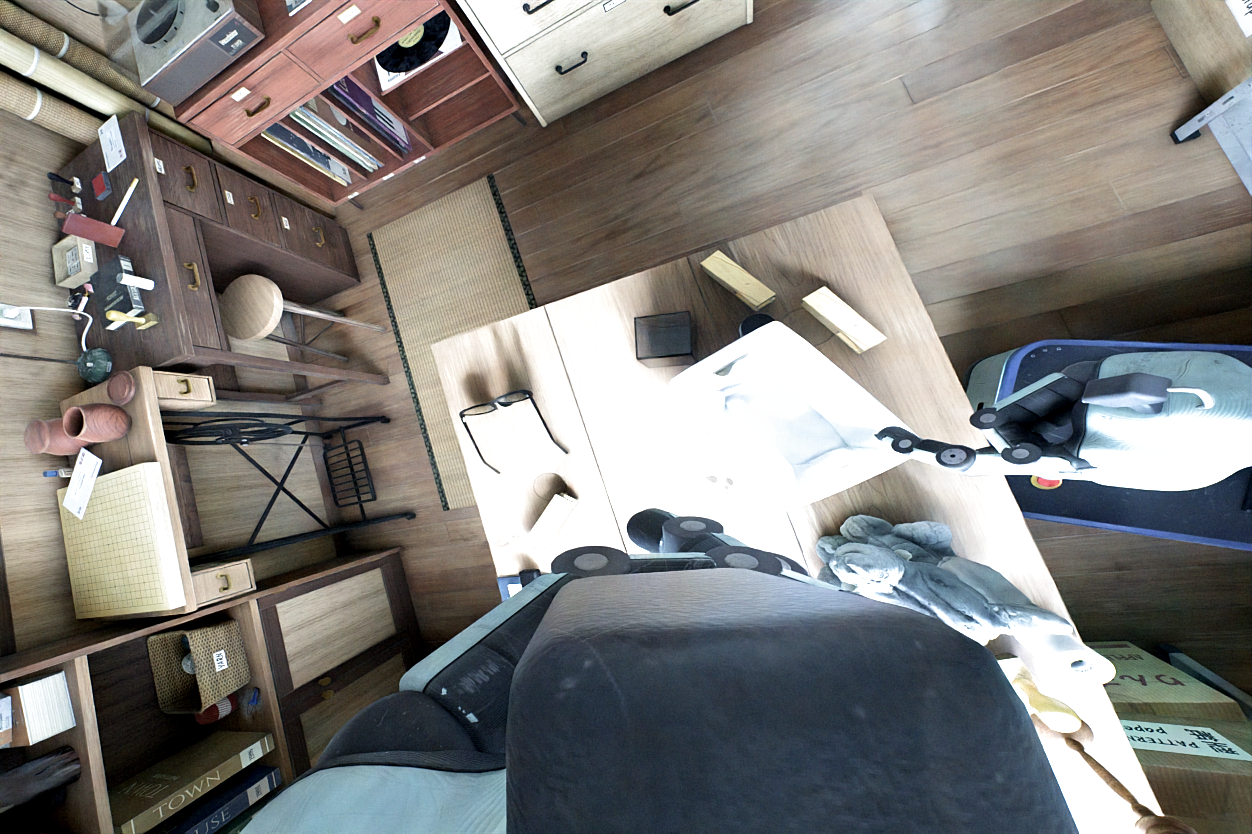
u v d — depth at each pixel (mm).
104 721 1077
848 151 1199
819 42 1229
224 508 1479
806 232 577
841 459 471
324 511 1797
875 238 549
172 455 1128
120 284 1168
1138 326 986
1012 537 495
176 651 1203
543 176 1535
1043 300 1046
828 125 1217
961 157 1108
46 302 1259
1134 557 981
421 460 1705
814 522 567
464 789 53
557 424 702
